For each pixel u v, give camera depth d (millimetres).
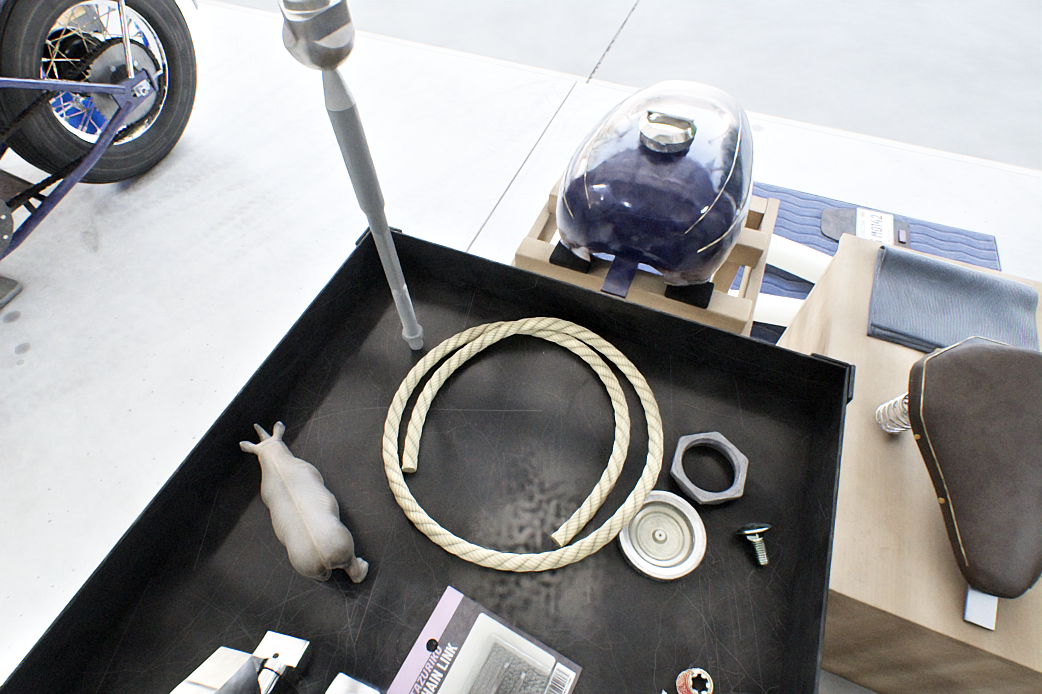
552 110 2034
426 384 448
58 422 1333
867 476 756
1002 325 887
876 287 936
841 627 797
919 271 945
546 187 1790
